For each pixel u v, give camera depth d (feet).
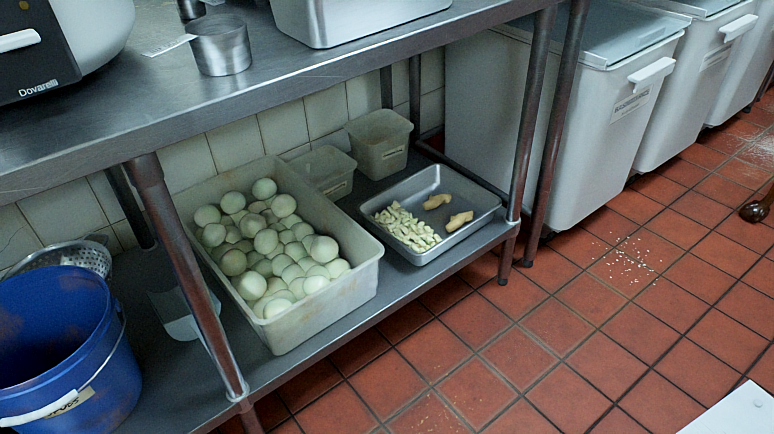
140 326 3.875
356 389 4.354
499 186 5.657
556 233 5.745
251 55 2.392
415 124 5.879
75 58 2.074
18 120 2.058
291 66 2.361
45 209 4.014
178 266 2.560
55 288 3.294
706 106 5.961
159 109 2.088
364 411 4.199
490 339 4.691
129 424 3.278
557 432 4.009
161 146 2.091
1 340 3.189
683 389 4.250
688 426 3.967
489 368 4.462
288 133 5.099
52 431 2.946
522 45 4.535
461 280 5.251
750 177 6.388
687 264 5.312
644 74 4.243
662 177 6.453
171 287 4.167
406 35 2.609
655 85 4.766
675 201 6.096
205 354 3.663
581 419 4.083
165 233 2.415
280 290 3.849
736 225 5.734
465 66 5.231
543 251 5.528
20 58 1.862
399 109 5.904
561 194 4.973
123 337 3.206
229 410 3.357
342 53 2.454
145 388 3.472
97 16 2.121
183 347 3.716
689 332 4.674
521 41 4.500
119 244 4.561
